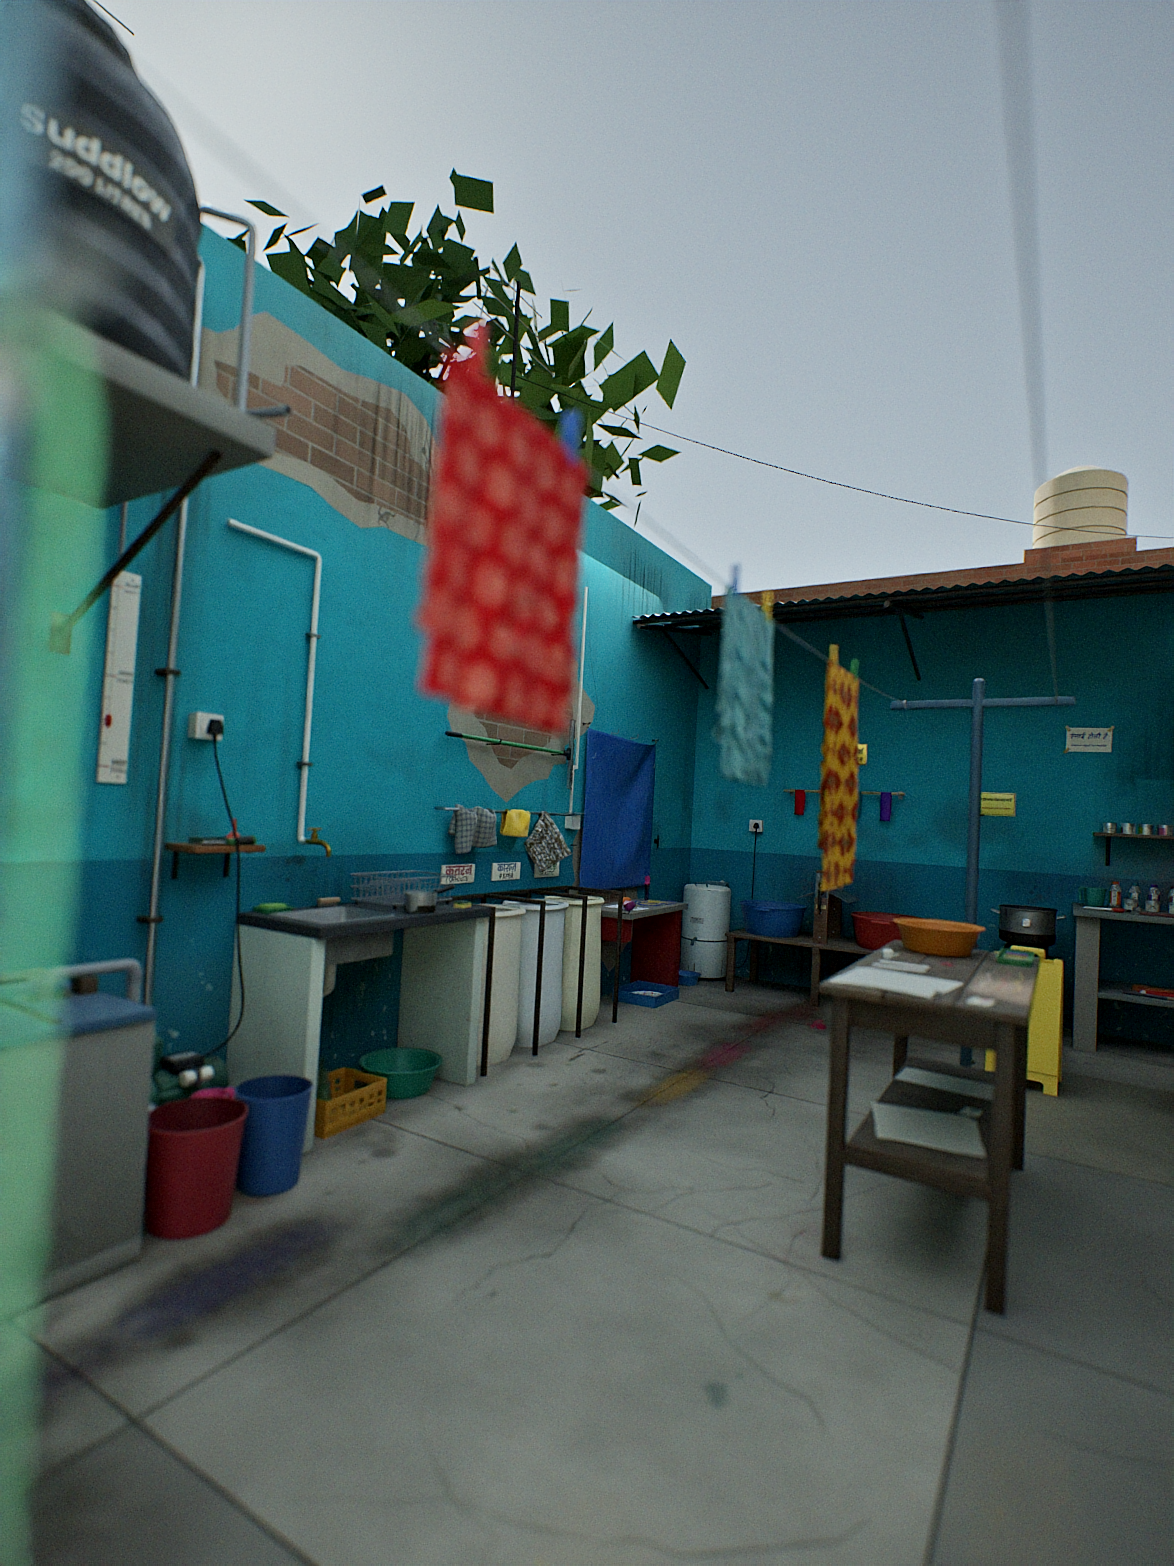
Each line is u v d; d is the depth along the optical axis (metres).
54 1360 1.589
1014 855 5.045
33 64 0.256
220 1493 1.310
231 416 1.860
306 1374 1.590
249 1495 1.305
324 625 3.114
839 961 5.573
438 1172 2.504
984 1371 1.703
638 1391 1.592
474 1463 1.395
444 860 3.753
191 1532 1.233
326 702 3.132
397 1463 1.386
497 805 4.092
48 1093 1.758
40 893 0.235
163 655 2.563
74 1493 1.290
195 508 2.643
